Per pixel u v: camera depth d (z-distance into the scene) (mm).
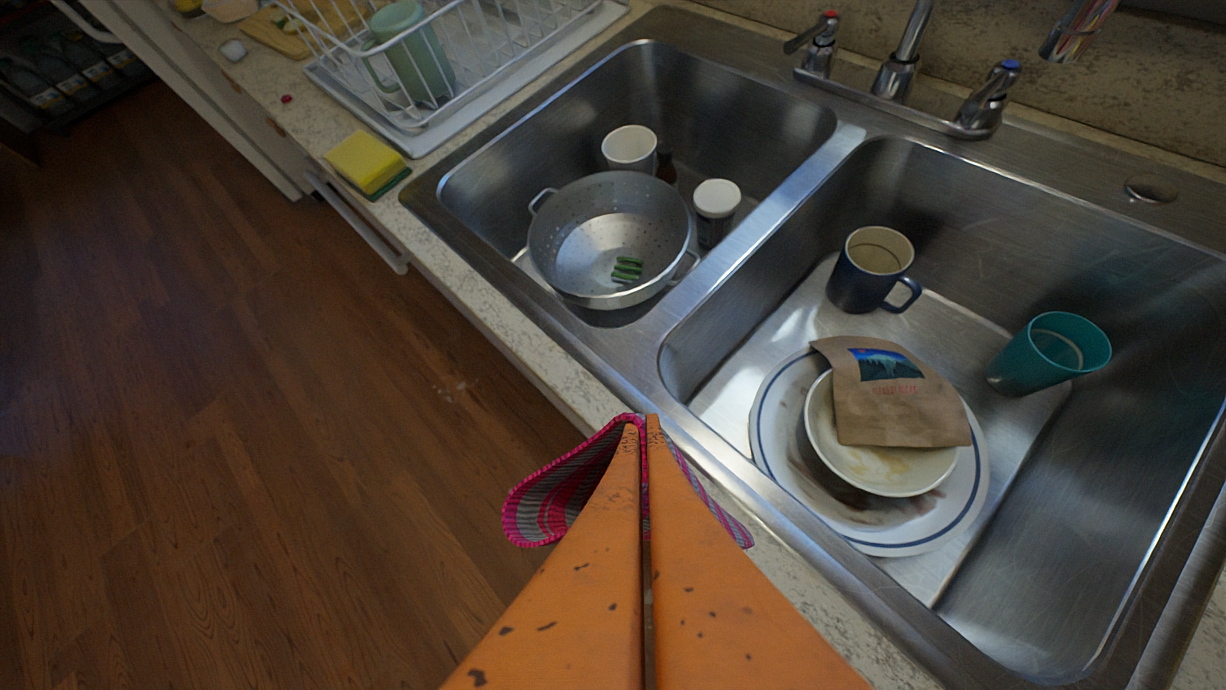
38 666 1263
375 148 597
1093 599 307
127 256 2102
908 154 517
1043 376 474
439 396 1487
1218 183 416
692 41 657
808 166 505
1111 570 312
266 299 1827
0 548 1461
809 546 326
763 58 612
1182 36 390
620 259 692
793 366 575
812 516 336
